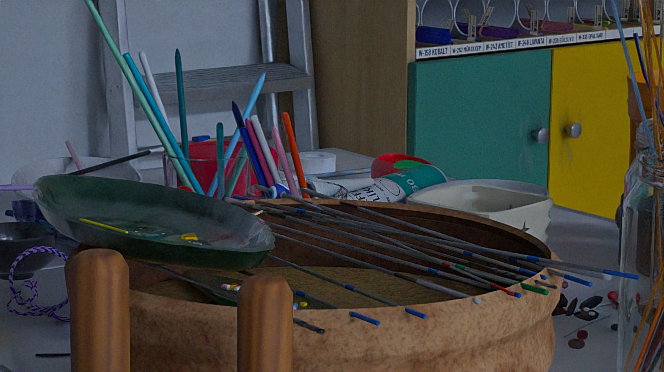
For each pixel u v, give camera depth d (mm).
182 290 1056
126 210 1052
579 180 2926
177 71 1378
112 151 2637
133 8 2684
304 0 2781
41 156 2615
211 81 2666
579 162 2918
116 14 2544
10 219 1552
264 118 2897
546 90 2833
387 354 863
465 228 1086
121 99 2562
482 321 884
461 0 2865
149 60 2720
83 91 2647
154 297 881
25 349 1154
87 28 2634
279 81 2729
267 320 759
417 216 1110
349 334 855
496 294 896
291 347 771
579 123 2867
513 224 1138
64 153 2641
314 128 2804
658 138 1022
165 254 912
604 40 3140
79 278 710
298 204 1126
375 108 2705
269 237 917
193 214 1025
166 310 872
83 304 712
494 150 2772
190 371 876
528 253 1028
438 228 1101
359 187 1454
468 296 888
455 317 873
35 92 2590
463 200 1215
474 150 2740
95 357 715
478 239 1078
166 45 2738
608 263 1408
